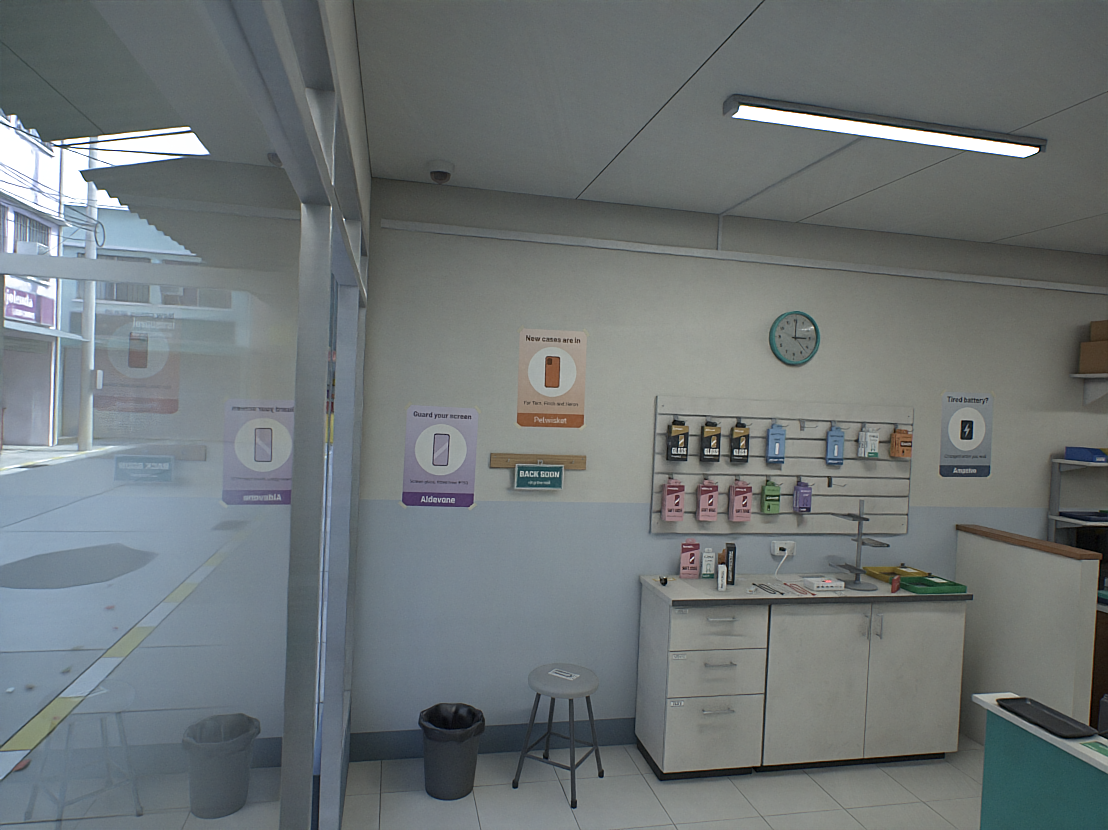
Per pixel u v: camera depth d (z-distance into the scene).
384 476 3.371
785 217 3.694
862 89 2.188
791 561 3.843
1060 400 4.184
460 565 3.462
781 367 3.793
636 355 3.618
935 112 2.330
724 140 2.660
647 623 3.539
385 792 3.141
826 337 3.844
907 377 3.959
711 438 3.642
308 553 1.491
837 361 3.863
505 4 1.801
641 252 3.606
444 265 3.399
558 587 3.571
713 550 3.744
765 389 3.777
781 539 3.826
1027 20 1.768
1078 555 3.331
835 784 3.376
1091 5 1.693
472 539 3.471
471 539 3.469
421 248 3.373
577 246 3.534
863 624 3.470
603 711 3.643
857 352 3.887
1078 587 3.341
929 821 3.103
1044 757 1.713
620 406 3.609
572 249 3.529
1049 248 4.111
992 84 2.116
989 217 3.527
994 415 4.089
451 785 3.091
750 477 3.755
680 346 3.667
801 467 3.816
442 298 3.402
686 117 2.462
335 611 2.617
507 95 2.346
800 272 3.798
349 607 3.313
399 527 3.394
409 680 3.428
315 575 1.496
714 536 3.742
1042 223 3.592
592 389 3.575
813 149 2.710
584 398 3.567
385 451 3.369
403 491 3.392
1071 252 4.166
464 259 3.418
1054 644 3.449
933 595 3.514
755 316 3.751
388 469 3.374
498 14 1.850
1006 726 1.820
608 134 2.649
